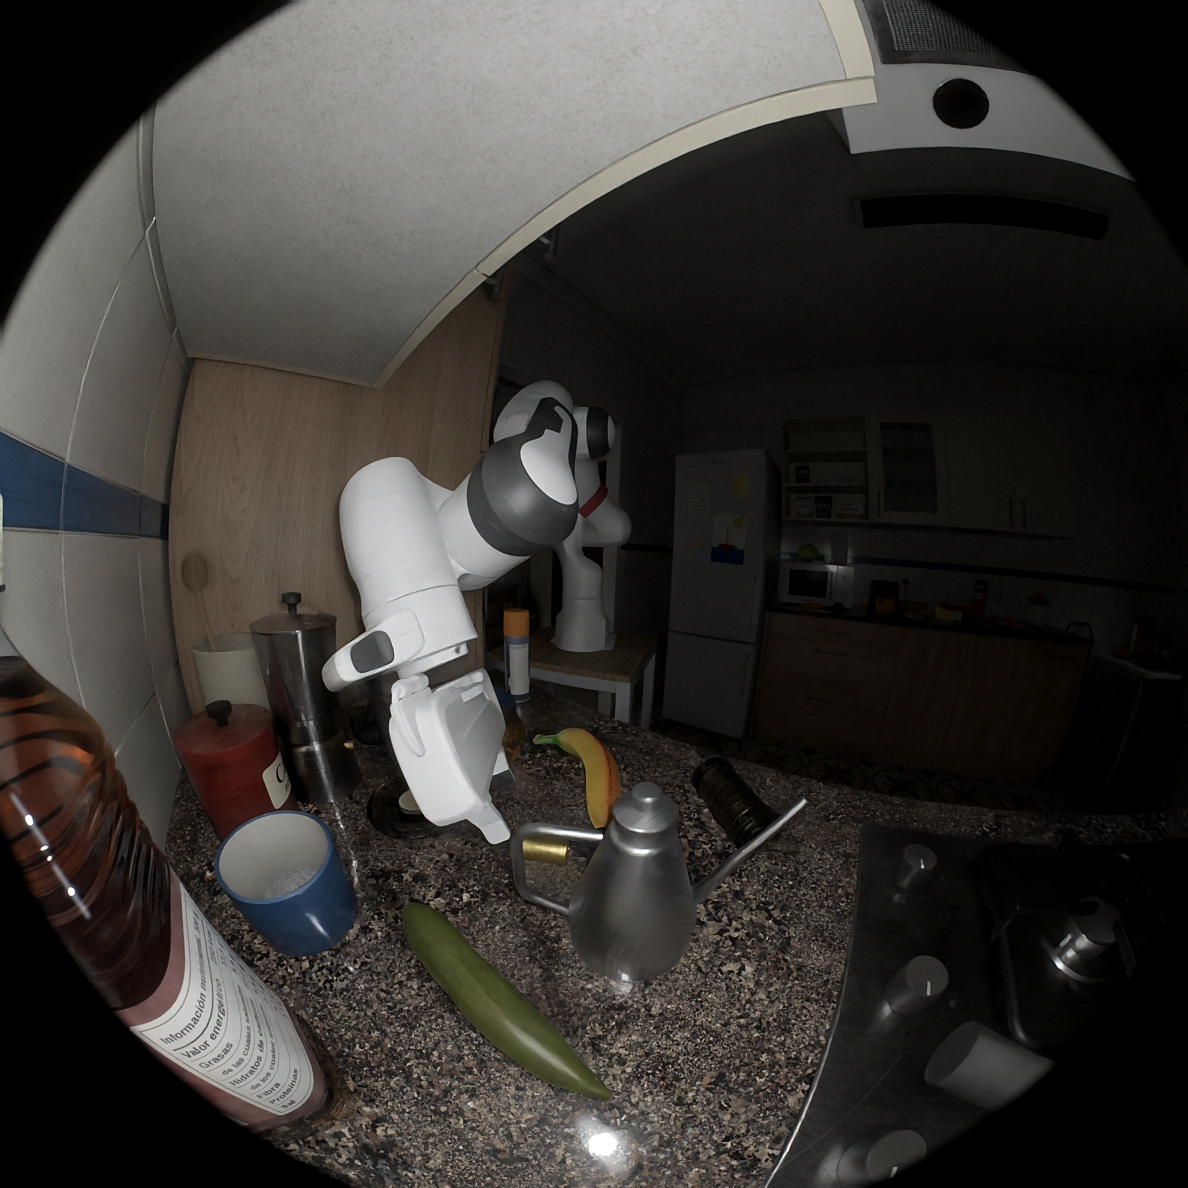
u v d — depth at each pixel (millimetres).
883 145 103
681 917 145
